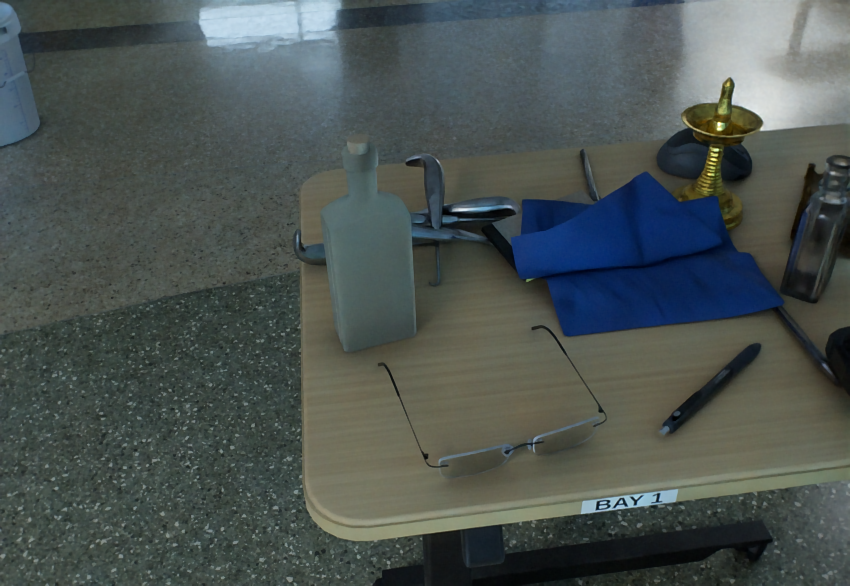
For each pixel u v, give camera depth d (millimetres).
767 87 3241
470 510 580
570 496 586
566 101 3199
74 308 2238
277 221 2562
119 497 1712
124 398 1949
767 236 840
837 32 3689
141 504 1695
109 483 1743
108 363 2051
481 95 3270
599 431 633
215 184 2763
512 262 798
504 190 931
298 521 1648
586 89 3283
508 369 693
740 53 3530
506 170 968
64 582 1554
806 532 1588
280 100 3295
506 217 885
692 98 3182
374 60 3604
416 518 577
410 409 659
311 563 1569
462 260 823
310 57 3657
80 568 1577
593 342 717
